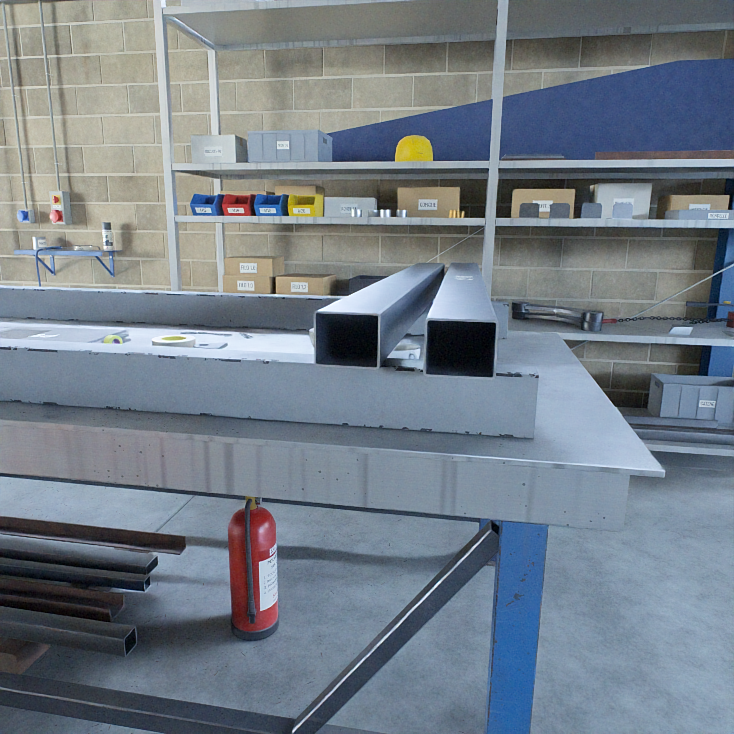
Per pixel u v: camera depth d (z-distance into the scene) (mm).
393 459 1045
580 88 3428
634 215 3297
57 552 2085
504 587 1061
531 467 1003
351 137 3655
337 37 3565
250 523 1760
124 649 1630
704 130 3308
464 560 1085
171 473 1134
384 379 1078
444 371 1021
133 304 2234
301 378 1107
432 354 1157
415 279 1711
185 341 1791
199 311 2191
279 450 1081
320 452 1067
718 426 3458
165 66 3181
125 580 1933
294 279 3694
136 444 1134
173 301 2201
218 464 1111
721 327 3344
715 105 3301
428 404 1073
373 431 1087
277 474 1093
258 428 1096
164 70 3181
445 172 3591
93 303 2263
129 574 1959
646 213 3286
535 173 3576
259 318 2155
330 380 1097
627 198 3283
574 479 994
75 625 1676
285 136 3195
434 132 3568
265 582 1802
